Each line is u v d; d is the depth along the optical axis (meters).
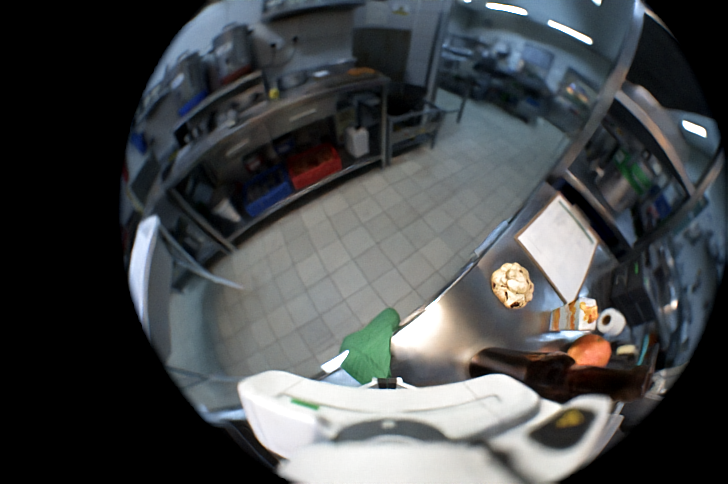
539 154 2.458
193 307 0.402
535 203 0.429
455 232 1.349
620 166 0.352
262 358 0.524
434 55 1.297
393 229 1.284
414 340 0.216
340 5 0.547
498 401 0.061
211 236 0.621
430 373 0.186
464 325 0.238
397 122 1.933
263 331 0.646
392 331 0.232
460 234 1.345
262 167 1.065
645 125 0.174
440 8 0.863
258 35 0.397
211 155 0.422
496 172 1.893
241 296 0.715
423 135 1.825
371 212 1.338
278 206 1.014
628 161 0.312
